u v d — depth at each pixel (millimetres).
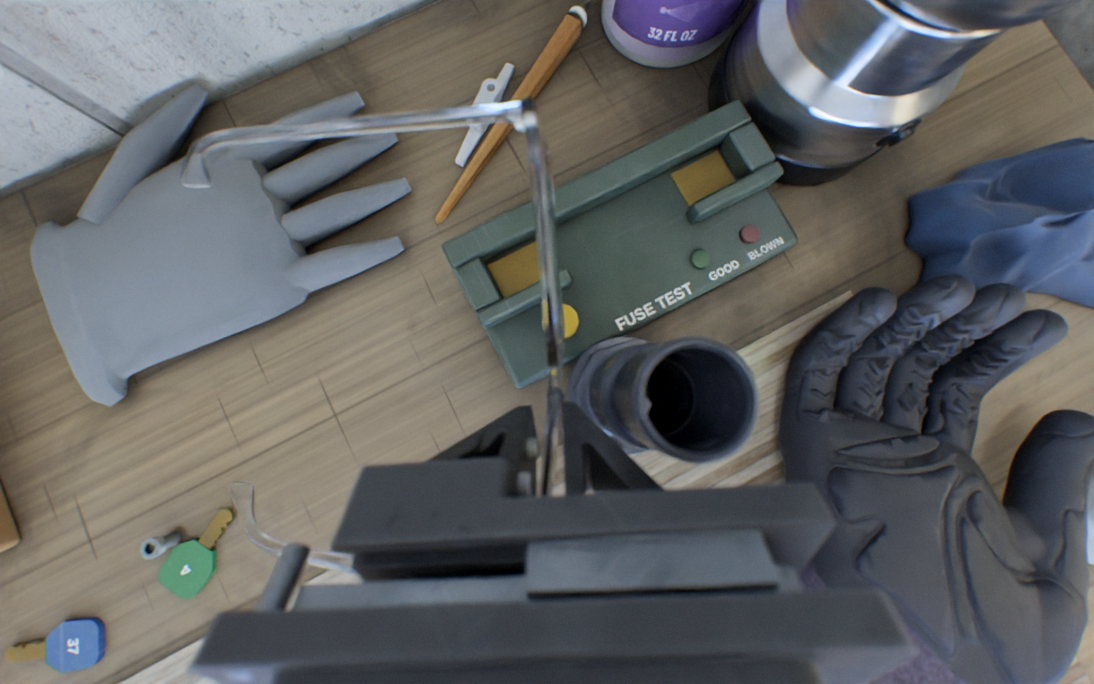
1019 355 195
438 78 244
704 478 217
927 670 150
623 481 103
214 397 221
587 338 205
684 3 202
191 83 234
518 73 245
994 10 129
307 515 214
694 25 215
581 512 72
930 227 222
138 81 221
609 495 73
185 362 223
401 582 73
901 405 203
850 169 227
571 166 239
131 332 206
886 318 195
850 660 57
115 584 209
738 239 212
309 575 211
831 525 67
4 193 240
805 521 66
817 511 67
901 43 153
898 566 161
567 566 67
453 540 71
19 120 211
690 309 230
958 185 221
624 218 212
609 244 211
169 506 214
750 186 201
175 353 212
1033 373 228
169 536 207
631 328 207
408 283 229
